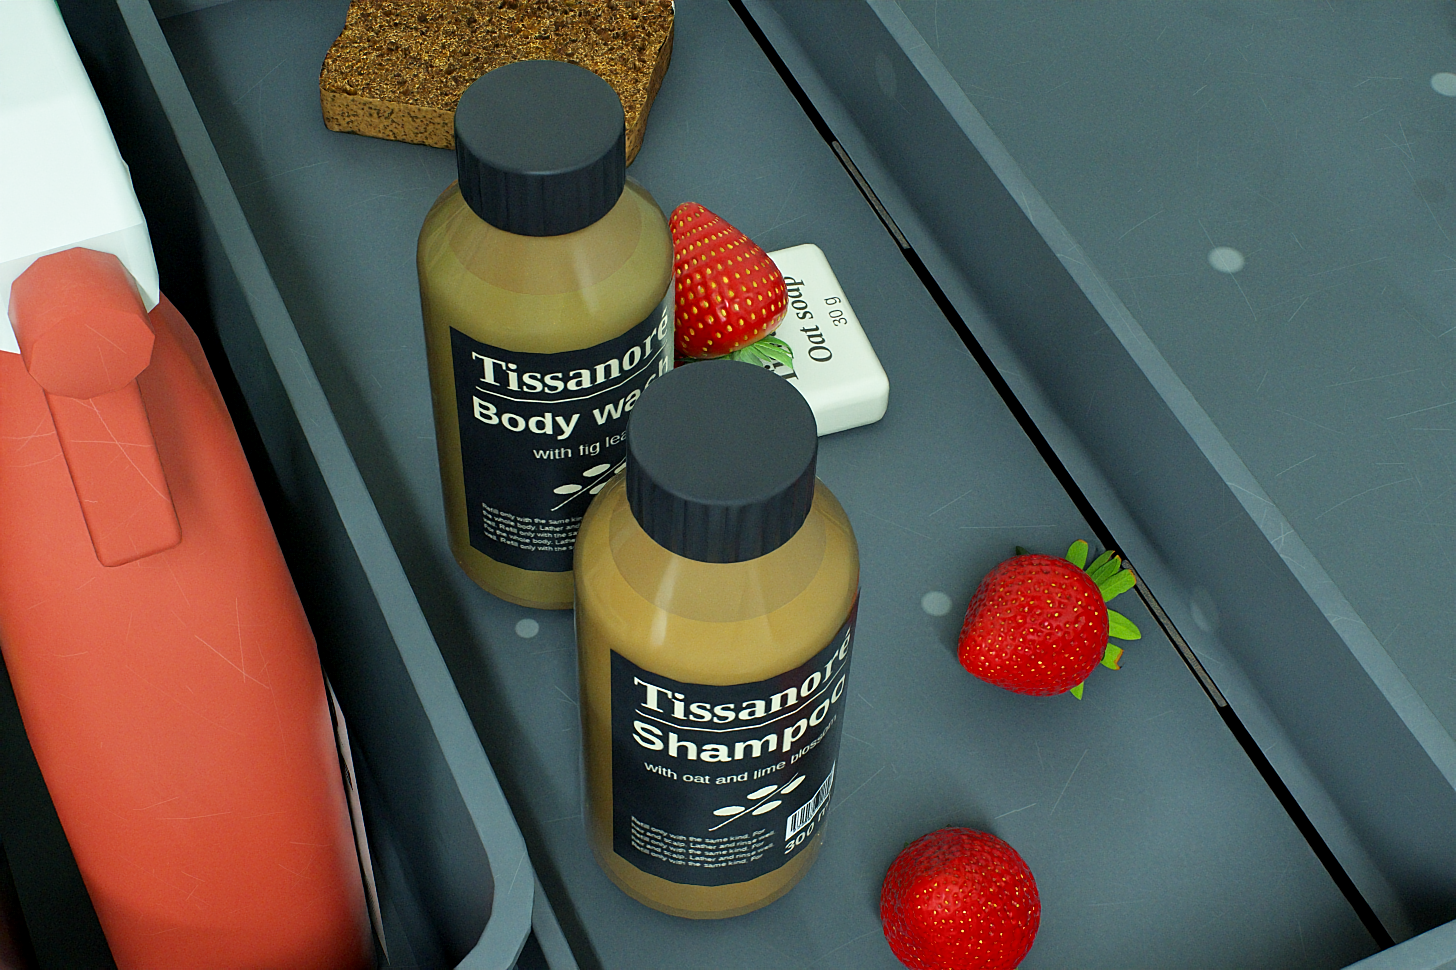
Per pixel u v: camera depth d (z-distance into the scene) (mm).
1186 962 550
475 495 575
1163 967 549
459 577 616
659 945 548
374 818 562
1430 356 736
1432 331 743
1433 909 545
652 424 452
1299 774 582
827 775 527
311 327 671
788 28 755
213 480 405
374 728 544
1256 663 589
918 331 678
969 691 597
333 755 454
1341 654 548
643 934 550
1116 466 629
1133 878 564
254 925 464
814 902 557
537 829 567
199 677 412
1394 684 536
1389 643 664
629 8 741
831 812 573
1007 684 572
